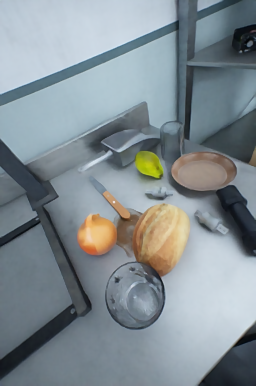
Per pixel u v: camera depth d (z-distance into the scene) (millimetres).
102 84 542
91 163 517
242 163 461
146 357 260
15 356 290
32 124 501
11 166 444
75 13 427
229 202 352
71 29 438
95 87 536
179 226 303
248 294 282
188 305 288
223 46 615
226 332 259
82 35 455
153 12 514
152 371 250
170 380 241
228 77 825
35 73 446
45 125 520
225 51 578
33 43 416
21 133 499
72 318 306
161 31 553
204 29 627
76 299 304
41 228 465
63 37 438
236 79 862
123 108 623
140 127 682
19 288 371
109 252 378
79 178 572
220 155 466
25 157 540
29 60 428
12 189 551
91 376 261
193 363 247
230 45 605
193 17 534
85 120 574
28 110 479
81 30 449
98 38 476
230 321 266
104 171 567
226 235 348
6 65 412
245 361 631
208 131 978
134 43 529
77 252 395
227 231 353
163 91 675
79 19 436
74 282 323
